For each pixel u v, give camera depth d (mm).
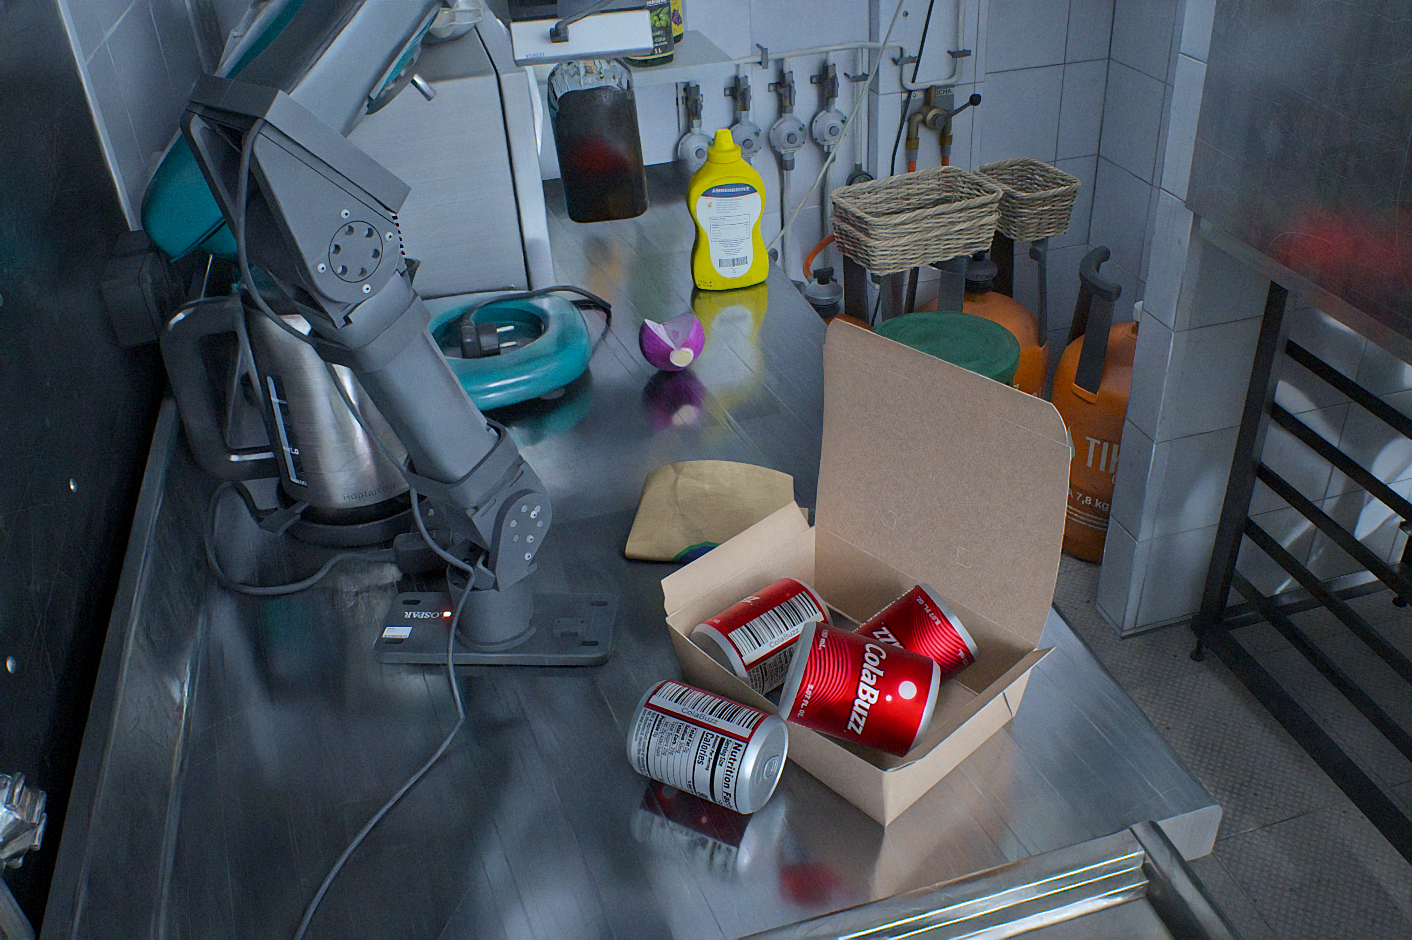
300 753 853
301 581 1013
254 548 1069
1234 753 1902
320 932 724
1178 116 1690
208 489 1141
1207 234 1621
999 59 2312
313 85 646
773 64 2199
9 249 878
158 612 896
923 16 2174
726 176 1389
